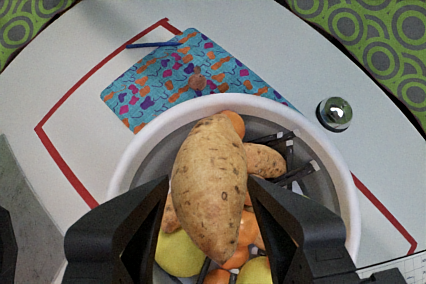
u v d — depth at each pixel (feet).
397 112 1.763
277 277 0.365
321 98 1.529
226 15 1.366
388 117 1.718
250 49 1.399
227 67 1.326
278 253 0.374
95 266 0.176
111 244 0.182
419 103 1.684
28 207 0.814
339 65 1.625
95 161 1.028
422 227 1.712
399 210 1.644
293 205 0.317
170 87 1.198
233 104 0.945
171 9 1.227
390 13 1.155
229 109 0.977
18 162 0.804
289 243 0.393
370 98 1.680
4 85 0.703
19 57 0.741
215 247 0.404
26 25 0.619
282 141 1.120
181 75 1.225
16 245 0.750
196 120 0.963
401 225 1.636
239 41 1.379
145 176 0.917
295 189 1.346
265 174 1.141
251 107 0.981
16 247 0.746
